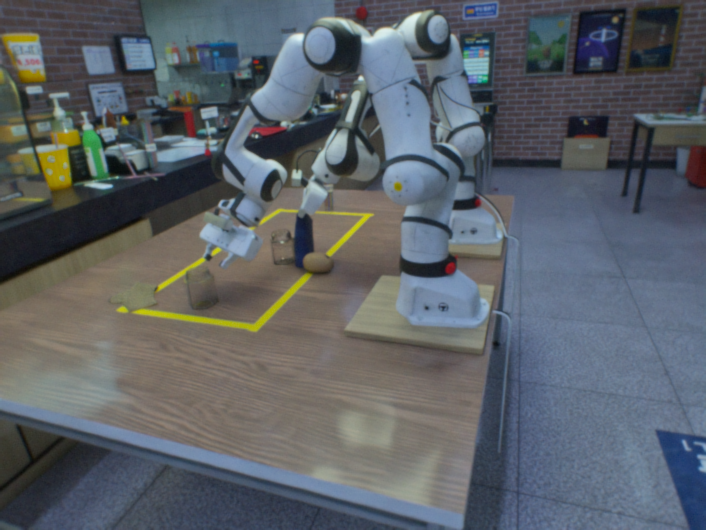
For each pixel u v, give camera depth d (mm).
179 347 1105
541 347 2330
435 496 693
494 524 1470
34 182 1722
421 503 683
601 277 2999
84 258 1853
